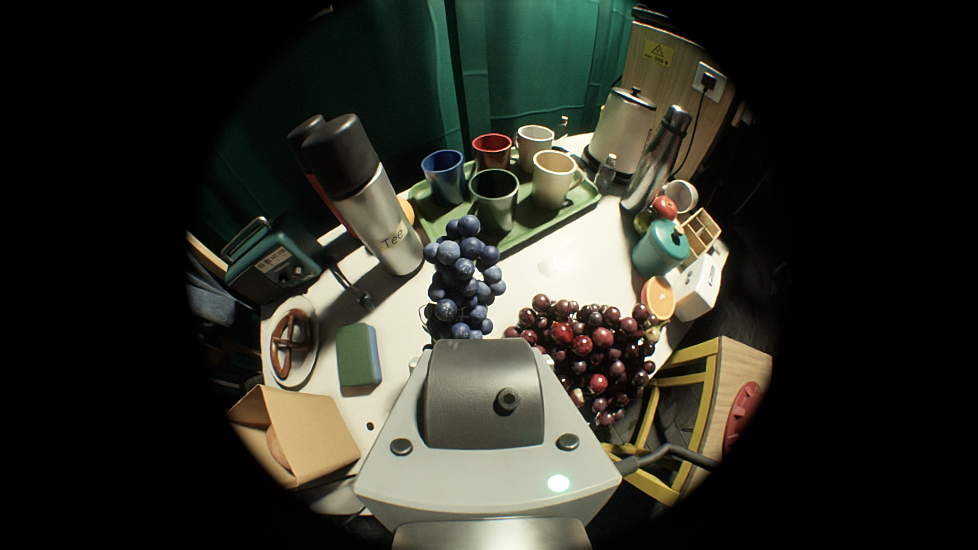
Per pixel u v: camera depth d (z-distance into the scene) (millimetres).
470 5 212
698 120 287
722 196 1258
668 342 268
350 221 217
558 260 358
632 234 381
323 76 239
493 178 351
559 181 341
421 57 338
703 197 801
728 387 197
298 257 291
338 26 161
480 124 499
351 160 161
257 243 238
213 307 208
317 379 259
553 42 400
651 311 264
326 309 327
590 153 474
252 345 672
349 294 341
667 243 262
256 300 289
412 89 403
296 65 177
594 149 451
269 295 305
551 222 372
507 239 380
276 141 297
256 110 196
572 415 53
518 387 50
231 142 185
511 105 571
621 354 230
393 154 519
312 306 311
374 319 317
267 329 299
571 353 247
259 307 541
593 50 452
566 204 420
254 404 124
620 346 234
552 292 330
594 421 226
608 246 368
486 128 518
